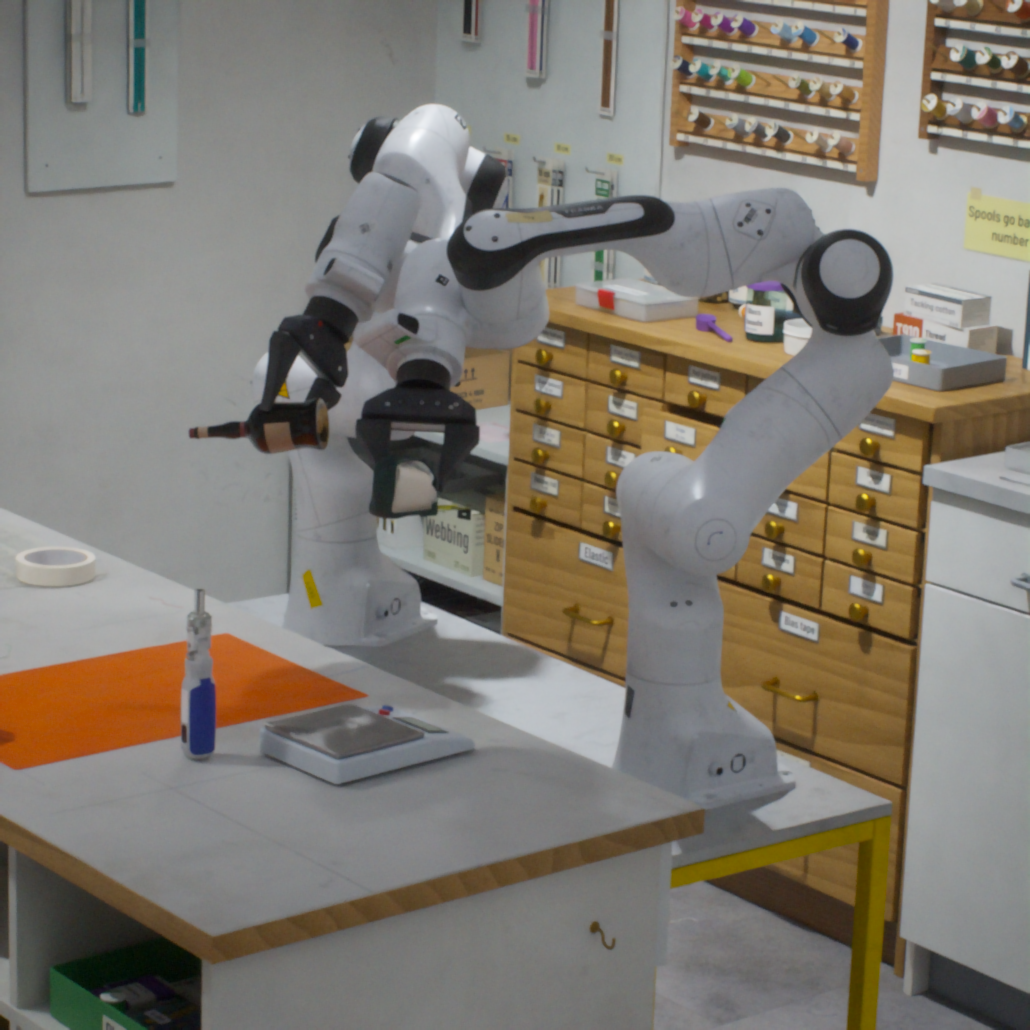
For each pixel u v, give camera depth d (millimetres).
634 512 3472
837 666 5023
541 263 6037
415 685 3543
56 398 5979
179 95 6007
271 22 6108
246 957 2866
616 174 5874
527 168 6105
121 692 3476
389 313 3413
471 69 6204
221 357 6210
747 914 5271
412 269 3513
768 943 5147
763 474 3421
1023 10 4992
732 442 3426
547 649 5645
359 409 3959
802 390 3435
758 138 5554
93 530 6103
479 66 6182
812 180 5505
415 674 3941
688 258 3452
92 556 3943
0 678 3512
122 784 3179
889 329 5364
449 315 3472
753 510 3406
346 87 6261
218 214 6128
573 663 5568
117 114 5902
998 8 5056
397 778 3227
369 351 3451
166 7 5920
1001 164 5147
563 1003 3150
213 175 6100
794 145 5483
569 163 6001
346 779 3193
